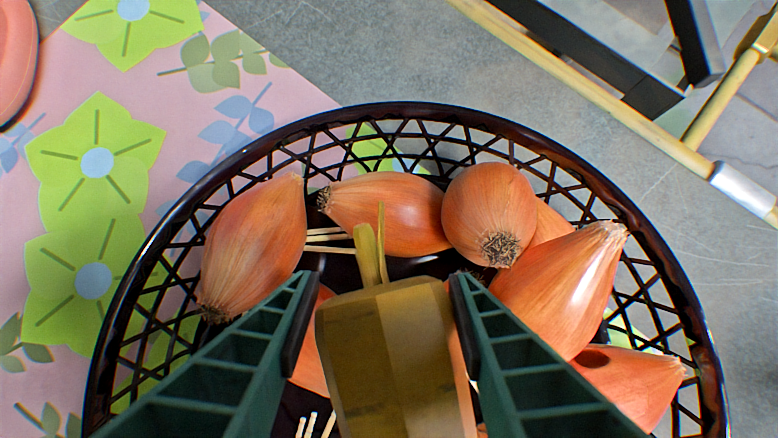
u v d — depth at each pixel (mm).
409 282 87
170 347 197
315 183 227
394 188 183
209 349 73
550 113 239
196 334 208
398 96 240
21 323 211
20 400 203
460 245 158
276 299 92
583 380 66
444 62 245
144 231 221
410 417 79
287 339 80
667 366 168
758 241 224
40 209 224
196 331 208
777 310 216
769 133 907
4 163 229
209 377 70
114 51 244
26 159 229
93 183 227
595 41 342
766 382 209
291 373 77
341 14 251
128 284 169
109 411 167
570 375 68
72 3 252
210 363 69
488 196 152
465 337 81
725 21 344
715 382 163
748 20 966
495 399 65
